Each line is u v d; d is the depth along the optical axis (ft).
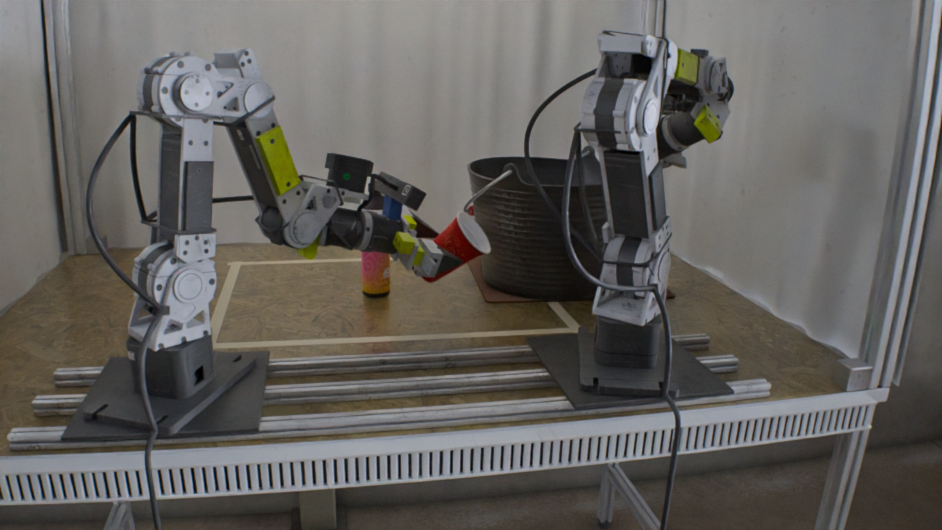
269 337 3.772
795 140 4.032
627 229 3.136
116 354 3.496
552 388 3.280
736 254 4.711
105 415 2.669
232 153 5.364
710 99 3.501
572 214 4.104
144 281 2.756
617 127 2.696
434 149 5.637
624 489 6.237
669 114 3.908
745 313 4.277
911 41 2.907
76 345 3.581
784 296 4.161
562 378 3.183
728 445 3.072
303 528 6.616
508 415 2.971
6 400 2.977
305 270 4.913
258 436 2.774
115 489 2.579
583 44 5.622
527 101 5.632
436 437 2.861
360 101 5.413
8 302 4.120
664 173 5.752
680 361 3.376
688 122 3.479
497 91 5.594
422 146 5.583
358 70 5.352
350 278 4.767
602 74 2.884
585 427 2.959
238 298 4.339
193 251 2.777
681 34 5.332
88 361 3.403
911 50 2.913
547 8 5.485
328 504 6.586
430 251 3.431
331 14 5.174
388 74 5.396
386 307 4.254
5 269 4.082
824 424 3.152
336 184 3.239
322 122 5.389
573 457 2.921
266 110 2.877
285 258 5.179
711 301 4.477
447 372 3.421
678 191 5.496
